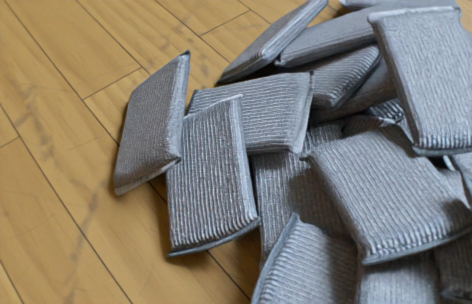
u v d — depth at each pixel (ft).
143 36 2.049
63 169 1.672
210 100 1.692
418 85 1.332
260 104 1.568
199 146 1.527
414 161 1.275
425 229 1.106
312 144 1.503
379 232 1.120
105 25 2.105
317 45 1.627
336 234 1.290
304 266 1.186
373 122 1.564
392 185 1.223
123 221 1.547
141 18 2.119
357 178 1.260
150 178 1.515
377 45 1.583
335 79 1.538
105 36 2.062
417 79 1.339
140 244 1.499
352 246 1.225
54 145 1.734
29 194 1.617
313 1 1.794
